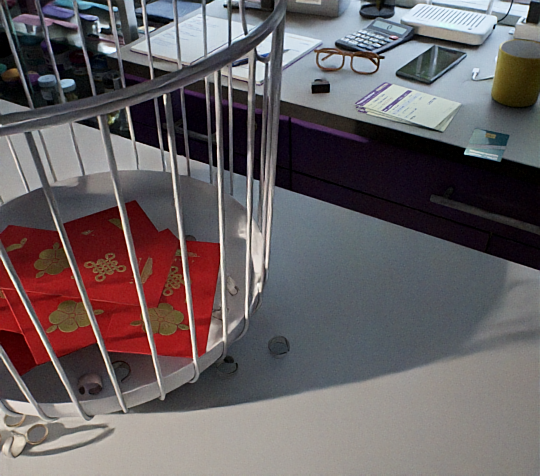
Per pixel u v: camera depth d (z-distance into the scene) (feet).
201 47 3.953
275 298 2.112
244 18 1.825
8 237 2.235
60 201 2.426
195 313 1.918
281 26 1.431
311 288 2.144
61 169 2.809
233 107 3.715
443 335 1.954
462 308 2.043
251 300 2.012
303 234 2.380
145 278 2.016
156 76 3.827
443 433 1.677
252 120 1.333
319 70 3.675
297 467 1.614
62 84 5.732
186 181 2.403
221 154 1.272
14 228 2.278
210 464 1.630
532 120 3.123
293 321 2.025
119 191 1.137
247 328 1.832
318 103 3.340
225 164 4.057
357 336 1.964
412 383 1.813
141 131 4.342
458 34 3.882
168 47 3.973
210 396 1.802
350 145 3.395
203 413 1.757
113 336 1.822
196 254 2.134
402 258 2.251
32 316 1.286
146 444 1.683
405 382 1.817
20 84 6.045
